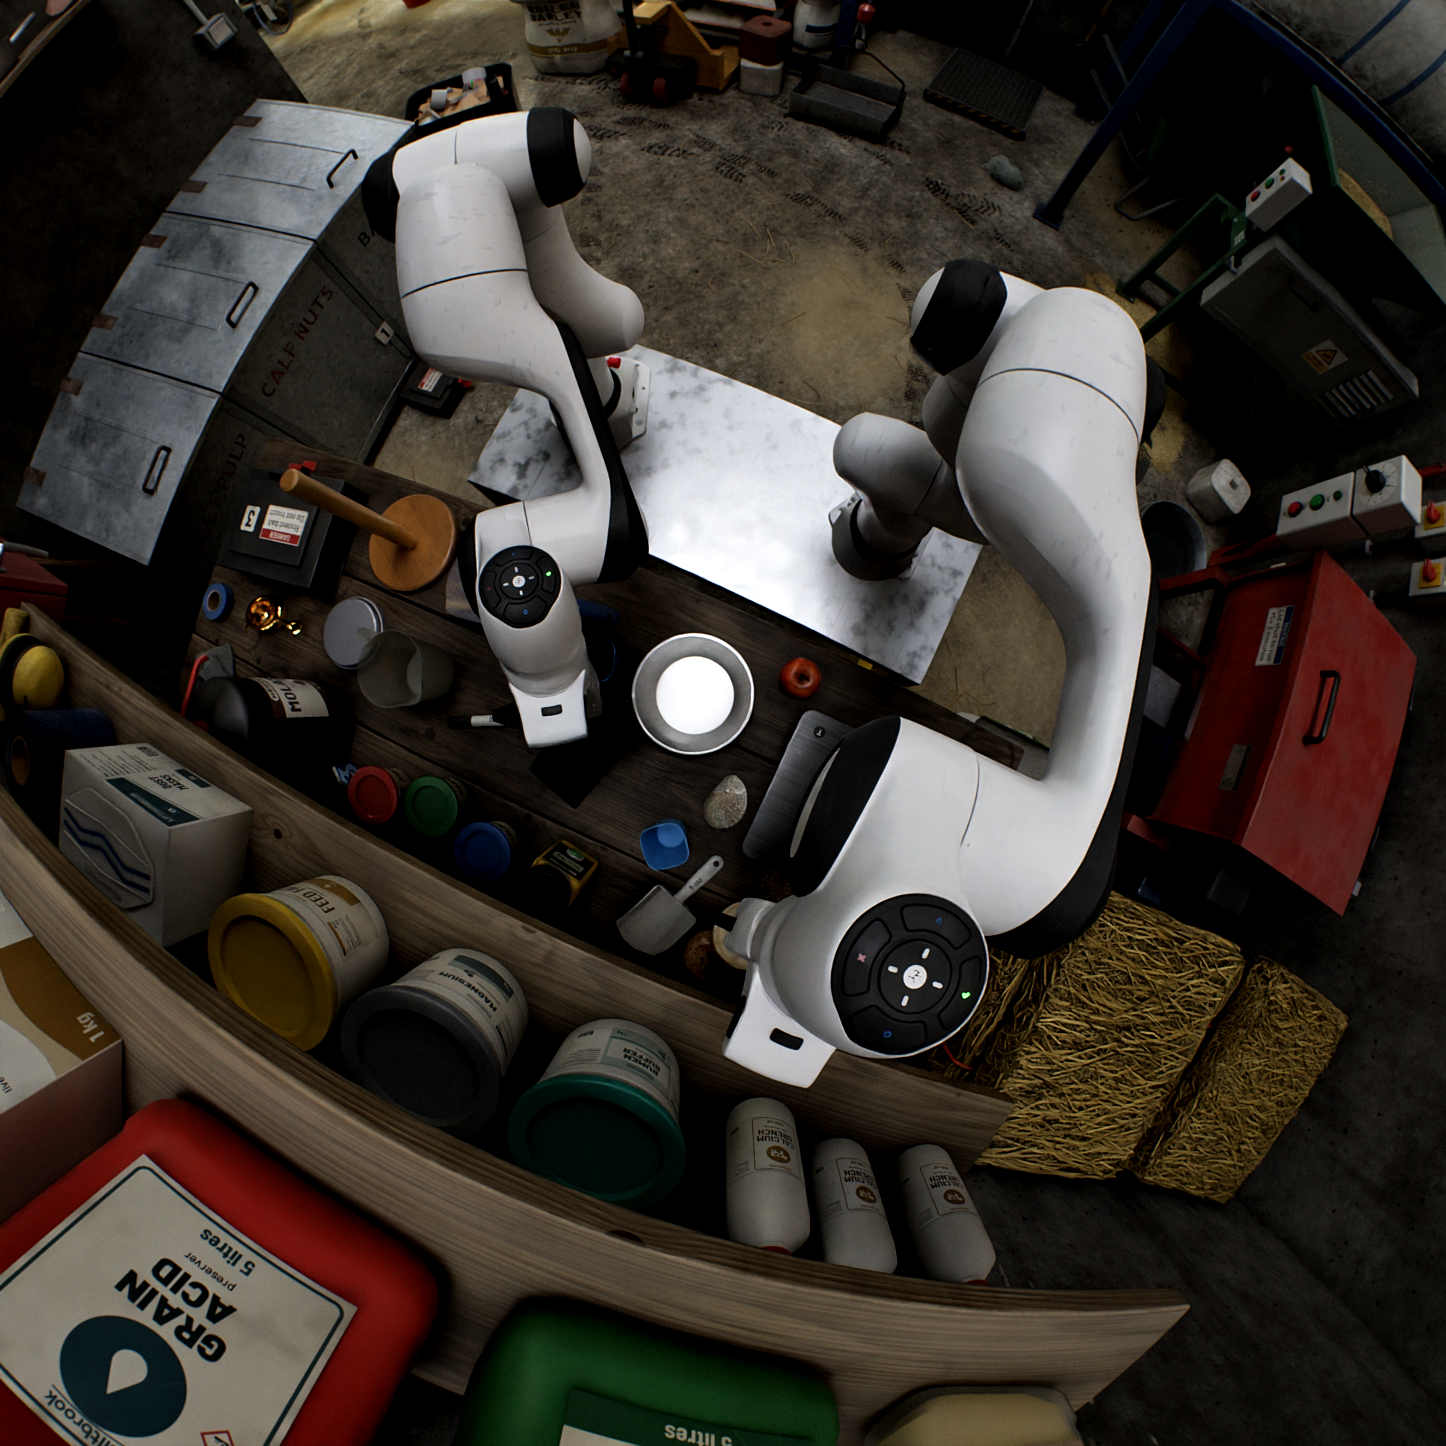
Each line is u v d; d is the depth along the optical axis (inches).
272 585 34.97
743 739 36.78
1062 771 12.69
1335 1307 17.72
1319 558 31.50
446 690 36.09
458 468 66.50
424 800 34.06
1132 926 27.53
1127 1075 28.51
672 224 63.30
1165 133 41.97
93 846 14.71
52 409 29.15
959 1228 16.49
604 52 53.57
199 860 16.93
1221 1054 29.66
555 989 20.60
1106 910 27.49
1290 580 35.60
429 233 12.02
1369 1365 11.53
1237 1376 13.53
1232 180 42.29
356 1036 15.60
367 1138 8.18
